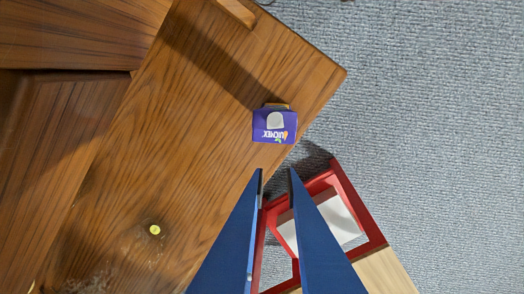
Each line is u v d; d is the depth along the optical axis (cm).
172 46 41.8
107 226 52.7
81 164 12.8
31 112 7.9
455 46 114.5
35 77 7.4
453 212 136.5
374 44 117.0
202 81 43.0
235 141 45.5
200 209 49.8
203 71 42.6
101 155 48.3
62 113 9.2
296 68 41.3
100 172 49.3
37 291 59.5
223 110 44.1
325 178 121.1
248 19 34.3
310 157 134.2
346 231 116.6
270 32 40.1
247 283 8.6
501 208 133.8
